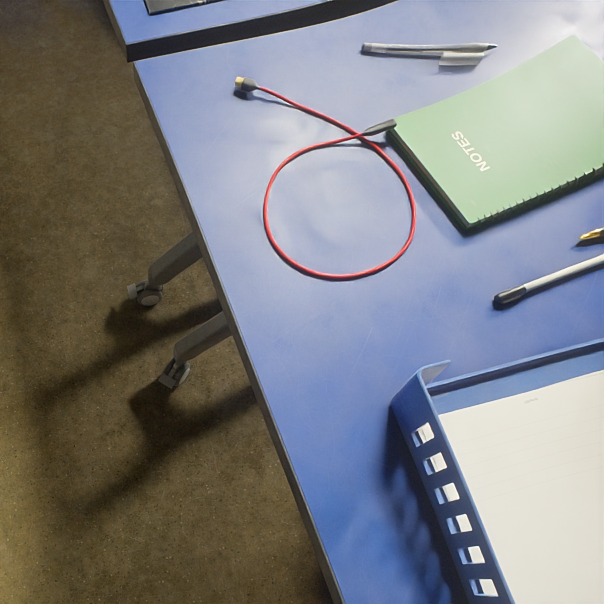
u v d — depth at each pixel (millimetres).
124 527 1144
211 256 492
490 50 579
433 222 505
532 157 518
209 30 598
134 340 1290
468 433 427
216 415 1227
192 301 1325
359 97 559
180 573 1114
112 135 1500
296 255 492
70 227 1396
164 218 1406
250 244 496
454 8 599
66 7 1685
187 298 1328
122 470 1185
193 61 576
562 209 512
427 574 400
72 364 1269
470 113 537
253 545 1133
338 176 522
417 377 384
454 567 401
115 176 1451
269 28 618
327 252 493
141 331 1298
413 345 462
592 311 474
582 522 404
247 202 511
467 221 493
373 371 454
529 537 400
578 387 441
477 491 412
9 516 1152
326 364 456
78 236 1387
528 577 390
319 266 488
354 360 457
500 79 550
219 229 501
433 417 376
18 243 1380
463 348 462
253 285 481
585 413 433
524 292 473
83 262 1361
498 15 592
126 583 1107
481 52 579
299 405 444
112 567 1118
